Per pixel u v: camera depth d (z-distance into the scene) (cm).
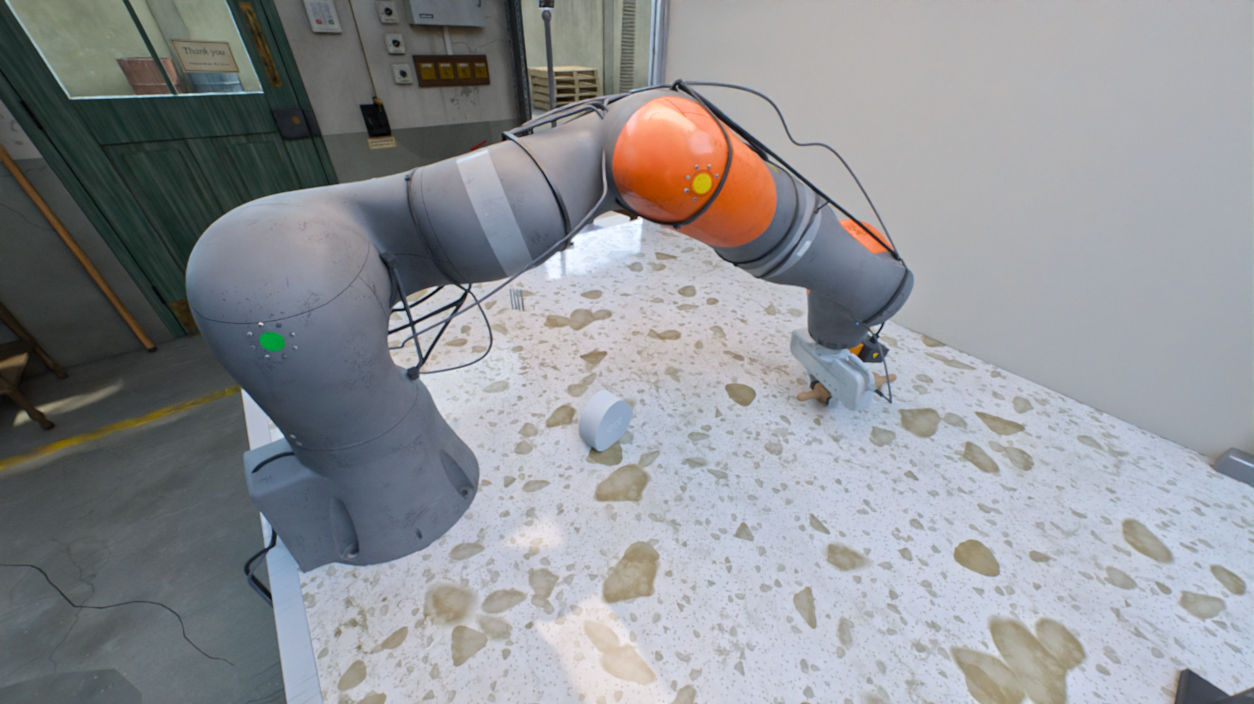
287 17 206.7
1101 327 84.0
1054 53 76.5
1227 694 49.5
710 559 61.4
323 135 235.0
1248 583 60.9
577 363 96.6
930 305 105.7
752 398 88.7
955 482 73.2
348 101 234.8
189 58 195.8
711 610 56.0
